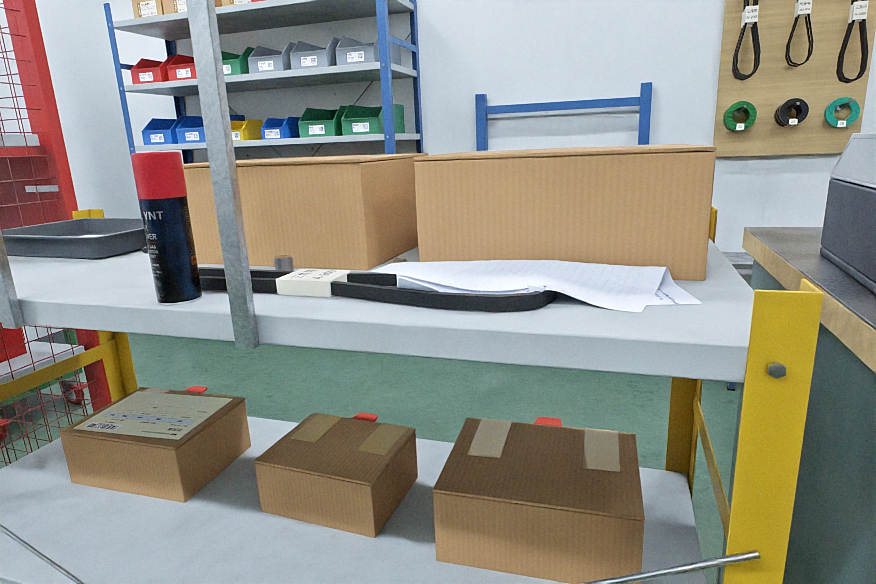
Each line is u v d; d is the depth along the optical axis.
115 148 3.533
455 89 2.941
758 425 0.396
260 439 1.087
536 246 0.592
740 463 0.407
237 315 0.500
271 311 0.516
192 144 3.002
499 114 2.905
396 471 0.856
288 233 0.693
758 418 0.395
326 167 0.651
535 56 2.779
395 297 0.517
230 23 2.981
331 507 0.813
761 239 0.863
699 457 1.888
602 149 0.584
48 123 1.241
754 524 0.416
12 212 1.376
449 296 0.491
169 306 0.547
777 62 2.451
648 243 0.563
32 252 0.850
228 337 0.527
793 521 0.686
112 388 1.248
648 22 2.593
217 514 0.867
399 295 0.514
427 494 0.895
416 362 2.813
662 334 0.414
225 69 2.856
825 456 0.593
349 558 0.763
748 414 0.396
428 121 3.029
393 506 0.852
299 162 0.662
